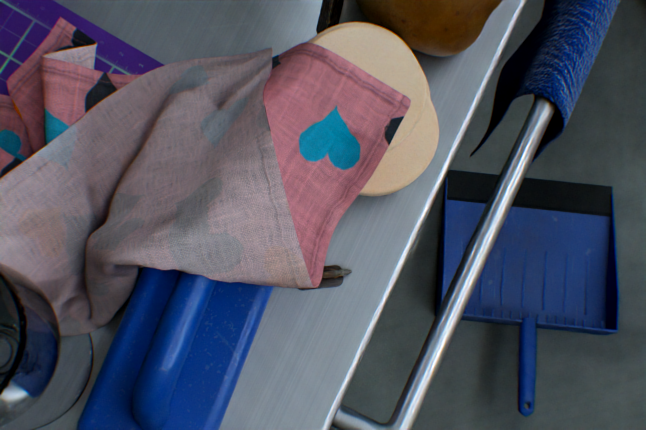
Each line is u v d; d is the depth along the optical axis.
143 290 0.522
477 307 1.479
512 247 1.498
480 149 1.529
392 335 1.468
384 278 0.573
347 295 0.570
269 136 0.494
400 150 0.547
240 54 0.594
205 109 0.544
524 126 0.649
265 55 0.568
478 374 1.464
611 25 1.576
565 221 1.509
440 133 0.591
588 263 1.498
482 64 0.600
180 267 0.473
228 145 0.507
